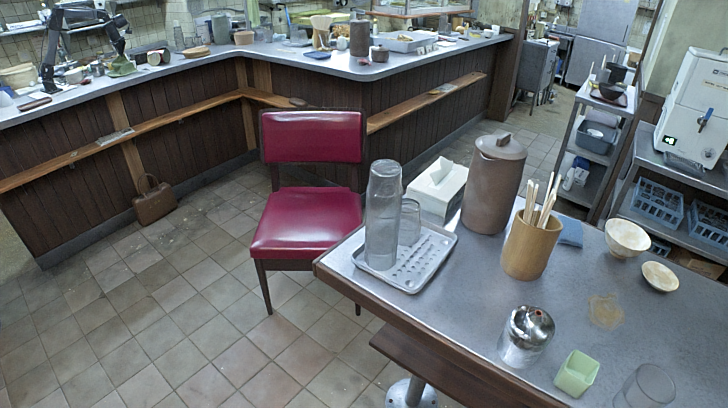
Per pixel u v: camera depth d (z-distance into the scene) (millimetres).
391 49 2181
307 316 1722
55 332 1530
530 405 524
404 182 2721
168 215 2342
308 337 1625
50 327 1552
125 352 1488
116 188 2088
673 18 1432
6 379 1305
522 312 533
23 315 1590
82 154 1737
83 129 1787
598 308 638
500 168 713
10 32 2224
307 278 1925
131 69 1918
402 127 2465
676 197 1801
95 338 1530
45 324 1561
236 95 2425
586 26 4452
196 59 2071
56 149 1703
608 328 597
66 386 1315
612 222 782
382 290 685
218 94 2432
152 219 2240
